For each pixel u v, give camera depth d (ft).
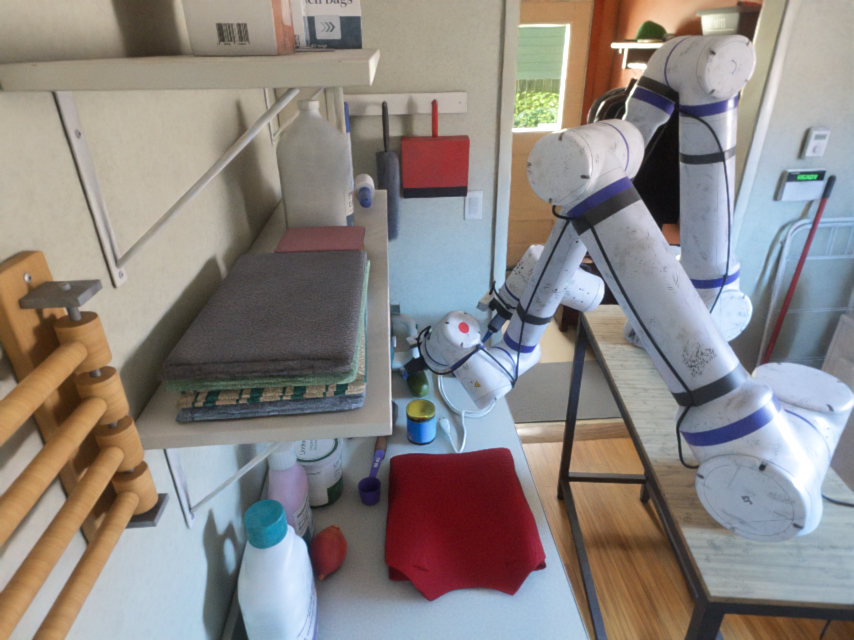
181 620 2.270
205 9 1.945
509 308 4.547
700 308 2.900
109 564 1.743
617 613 6.241
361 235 3.265
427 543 3.461
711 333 2.878
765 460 2.726
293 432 1.894
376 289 2.936
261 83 1.385
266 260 2.746
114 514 1.528
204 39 1.986
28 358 1.334
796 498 2.653
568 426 7.168
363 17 5.949
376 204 4.500
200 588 2.488
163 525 2.137
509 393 10.124
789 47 6.409
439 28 6.049
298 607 2.610
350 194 3.572
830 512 3.594
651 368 5.182
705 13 7.923
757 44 6.663
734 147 4.083
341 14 3.940
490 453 4.057
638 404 4.674
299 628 2.652
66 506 1.329
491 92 6.390
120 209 1.915
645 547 7.039
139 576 1.933
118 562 1.797
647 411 4.585
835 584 3.128
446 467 3.977
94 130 1.775
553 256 3.804
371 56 1.745
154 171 2.206
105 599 1.713
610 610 6.274
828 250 7.661
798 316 8.129
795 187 7.104
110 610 1.739
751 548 3.348
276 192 4.529
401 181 6.788
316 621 2.991
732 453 2.814
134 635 1.883
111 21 1.926
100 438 1.514
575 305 4.573
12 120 1.395
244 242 3.480
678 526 3.518
